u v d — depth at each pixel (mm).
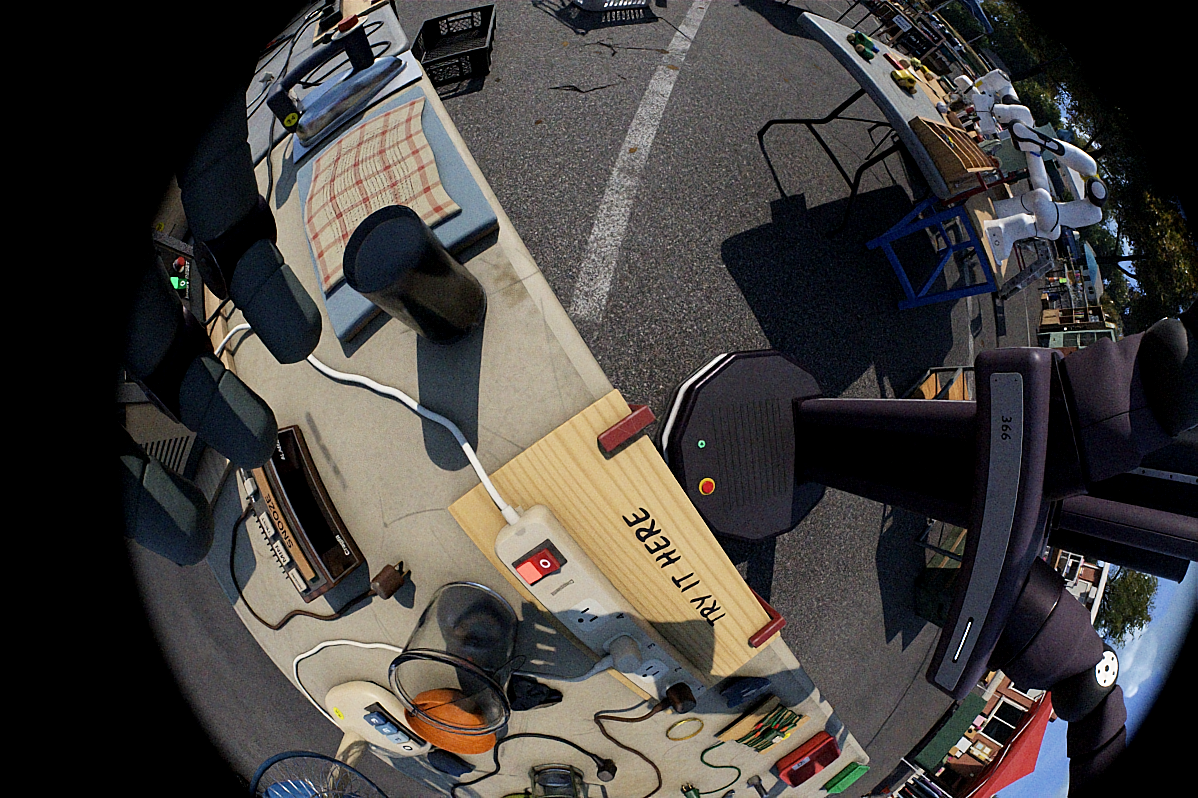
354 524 231
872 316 1389
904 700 2189
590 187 951
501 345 274
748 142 1121
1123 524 108
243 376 158
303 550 165
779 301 1209
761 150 1144
